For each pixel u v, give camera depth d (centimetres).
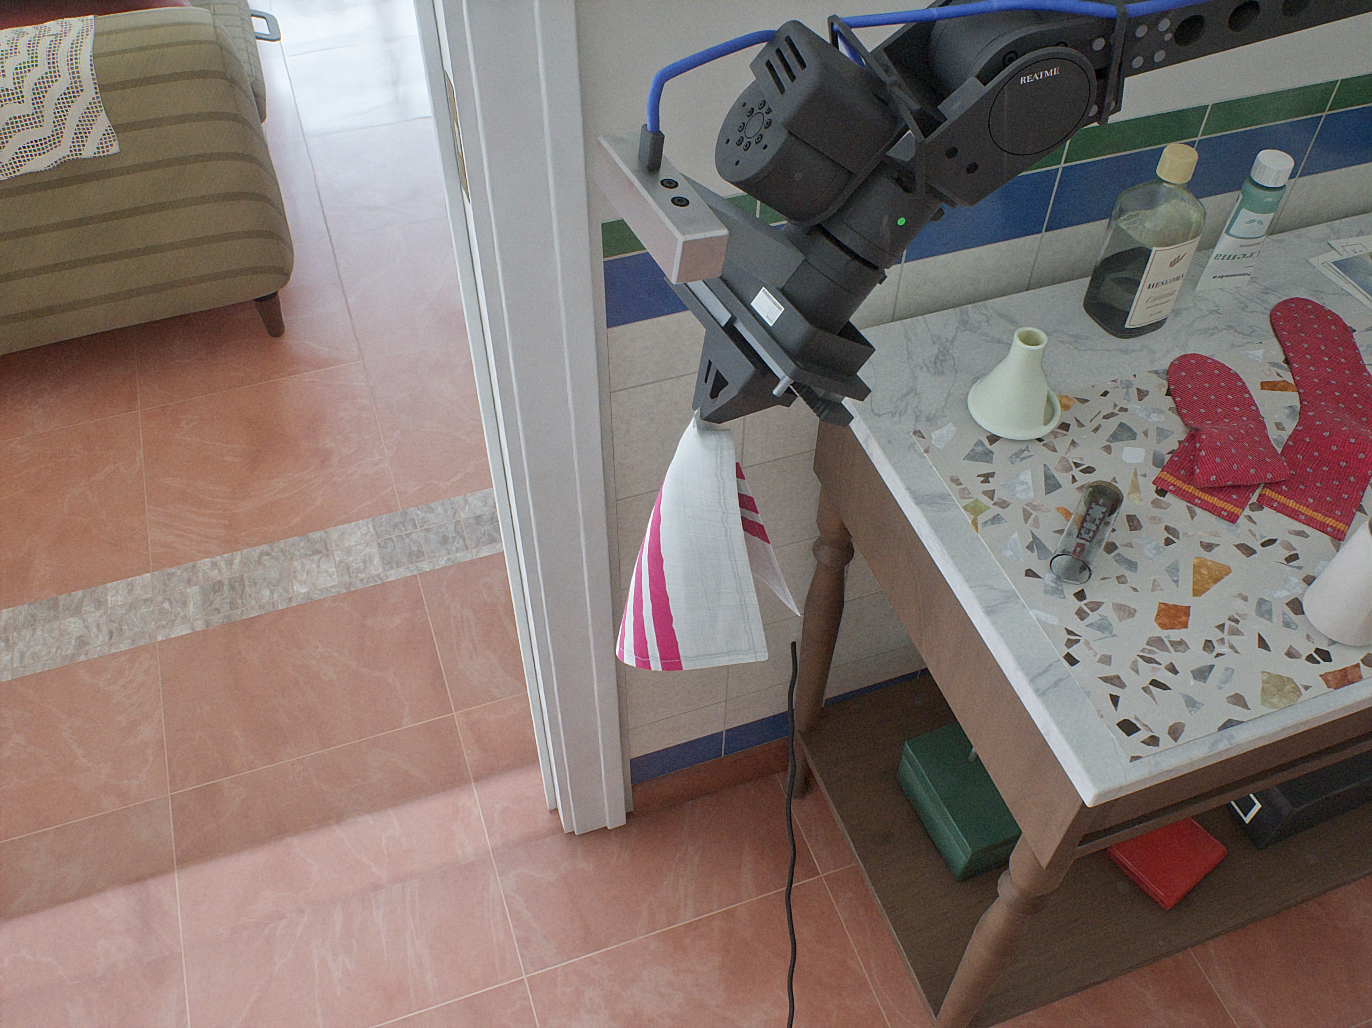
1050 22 52.3
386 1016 143.0
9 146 176.1
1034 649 82.2
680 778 156.3
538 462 104.3
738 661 76.0
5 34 174.0
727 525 68.9
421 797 162.2
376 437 207.2
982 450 94.4
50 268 192.5
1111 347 102.9
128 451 204.7
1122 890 135.2
